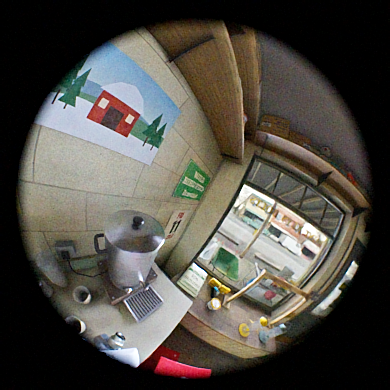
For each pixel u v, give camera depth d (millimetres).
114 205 293
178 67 134
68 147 76
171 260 1146
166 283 435
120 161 244
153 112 228
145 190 401
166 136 338
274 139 529
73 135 74
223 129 478
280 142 506
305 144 350
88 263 201
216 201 942
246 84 250
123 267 176
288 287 330
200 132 479
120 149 220
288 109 330
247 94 320
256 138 675
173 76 162
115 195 282
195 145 513
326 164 240
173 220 754
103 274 213
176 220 797
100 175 202
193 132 440
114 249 158
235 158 761
